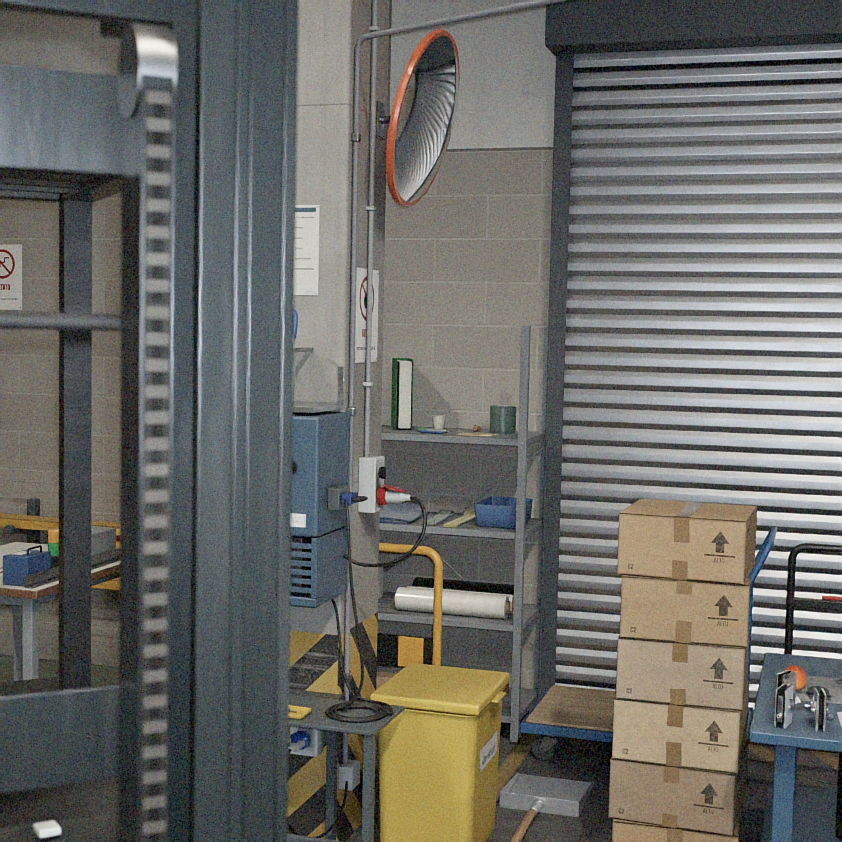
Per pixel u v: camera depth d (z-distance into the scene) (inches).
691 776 163.08
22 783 52.43
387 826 172.85
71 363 112.17
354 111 167.74
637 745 165.07
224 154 48.56
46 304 264.87
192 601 49.89
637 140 227.12
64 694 52.89
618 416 229.39
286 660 51.92
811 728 150.43
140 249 48.28
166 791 50.07
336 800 173.22
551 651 233.92
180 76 51.61
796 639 221.82
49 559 178.17
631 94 226.69
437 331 240.85
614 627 230.95
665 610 162.73
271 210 50.22
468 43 235.63
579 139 229.95
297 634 173.53
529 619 226.32
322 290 169.32
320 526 160.70
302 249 169.61
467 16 153.97
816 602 185.71
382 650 195.07
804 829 168.07
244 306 49.35
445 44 172.97
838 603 184.82
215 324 48.91
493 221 236.39
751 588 219.31
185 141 51.90
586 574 232.67
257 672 51.42
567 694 226.25
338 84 166.86
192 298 52.50
